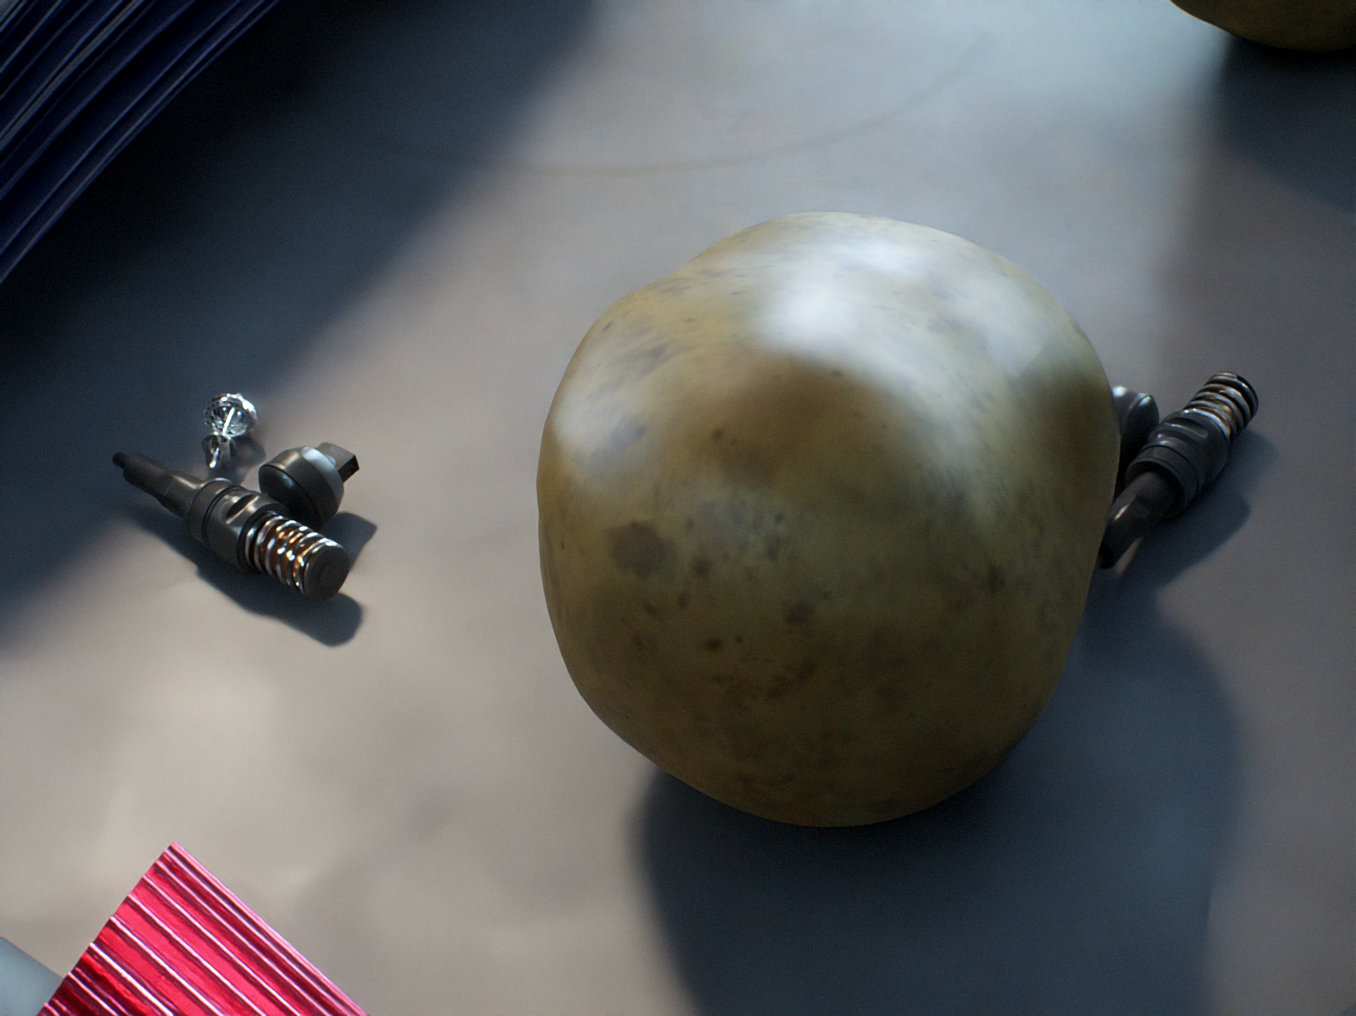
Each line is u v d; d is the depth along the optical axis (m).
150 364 0.493
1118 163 0.515
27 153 0.477
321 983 0.288
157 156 0.546
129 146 0.550
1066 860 0.385
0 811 0.410
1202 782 0.394
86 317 0.506
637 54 0.559
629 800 0.401
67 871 0.399
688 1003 0.372
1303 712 0.403
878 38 0.556
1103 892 0.380
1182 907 0.377
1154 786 0.395
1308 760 0.396
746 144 0.530
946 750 0.365
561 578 0.372
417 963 0.381
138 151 0.548
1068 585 0.382
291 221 0.524
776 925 0.381
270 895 0.393
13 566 0.453
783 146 0.529
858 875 0.387
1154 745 0.401
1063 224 0.502
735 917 0.383
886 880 0.385
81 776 0.414
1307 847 0.383
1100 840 0.388
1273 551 0.430
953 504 0.358
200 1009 0.267
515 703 0.419
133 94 0.498
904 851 0.389
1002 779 0.398
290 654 0.431
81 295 0.511
